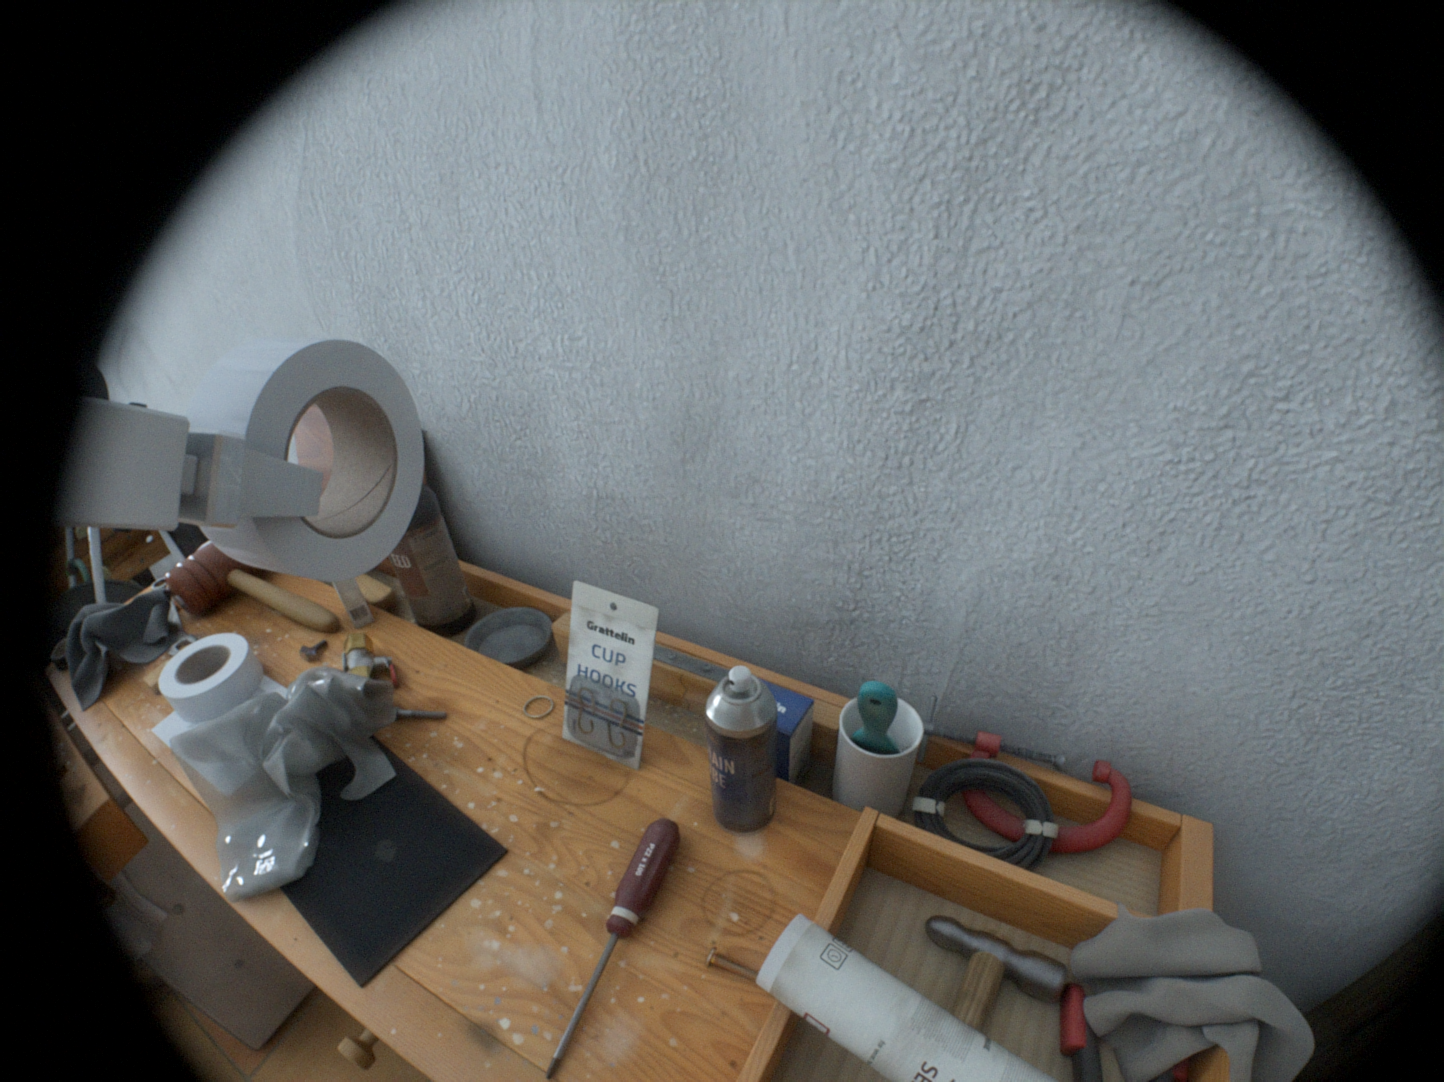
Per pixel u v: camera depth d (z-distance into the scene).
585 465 0.697
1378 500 0.380
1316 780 0.522
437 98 0.501
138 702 0.641
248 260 0.744
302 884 0.493
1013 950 0.447
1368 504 0.385
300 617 0.730
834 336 0.490
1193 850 0.541
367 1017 0.422
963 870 0.468
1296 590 0.441
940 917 0.471
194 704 0.609
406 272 0.641
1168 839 0.578
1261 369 0.374
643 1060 0.415
